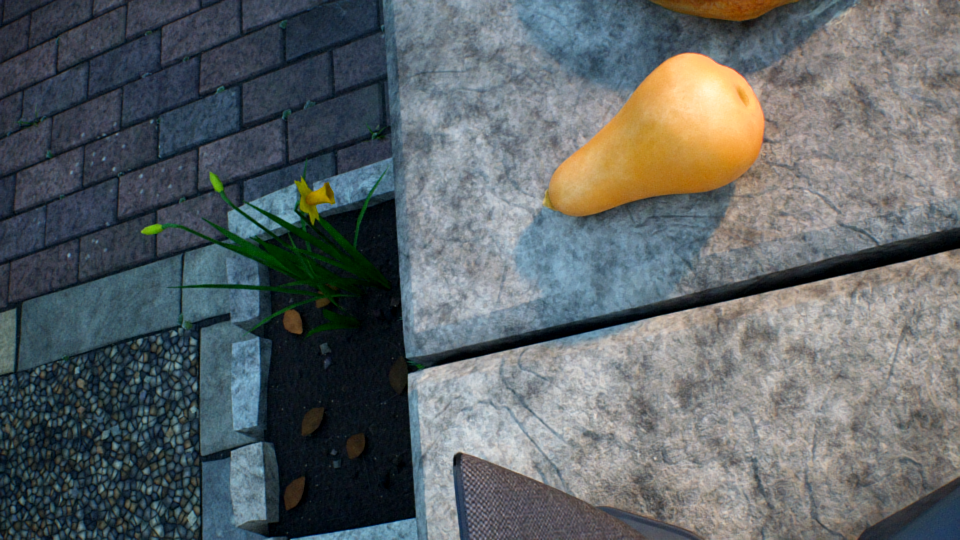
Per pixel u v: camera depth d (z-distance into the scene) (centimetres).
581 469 53.9
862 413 48.6
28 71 238.0
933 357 47.9
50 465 202.4
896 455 47.4
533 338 59.7
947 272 48.6
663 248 55.3
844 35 53.8
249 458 166.4
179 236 202.0
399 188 64.2
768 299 52.6
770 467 49.9
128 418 196.4
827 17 54.4
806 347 50.6
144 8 225.0
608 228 57.0
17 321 217.7
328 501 161.3
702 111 49.1
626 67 59.0
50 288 215.0
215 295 193.9
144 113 215.9
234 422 170.7
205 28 214.4
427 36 65.8
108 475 195.0
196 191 204.0
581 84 60.0
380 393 161.8
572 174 54.9
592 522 40.6
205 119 207.2
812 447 49.3
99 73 225.8
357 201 170.8
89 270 210.8
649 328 54.8
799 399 50.1
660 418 52.9
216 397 187.8
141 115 216.1
